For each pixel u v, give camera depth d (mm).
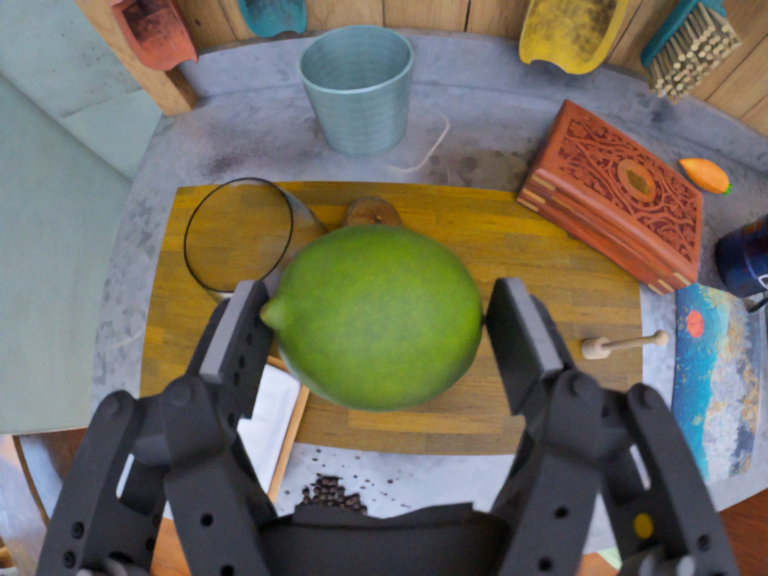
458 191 326
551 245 311
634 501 51
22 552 506
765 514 508
